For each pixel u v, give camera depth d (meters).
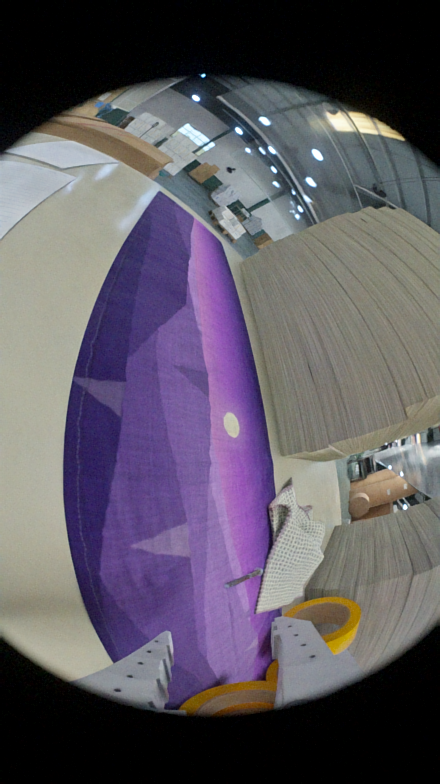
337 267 0.287
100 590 0.057
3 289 0.060
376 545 0.253
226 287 0.319
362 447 0.333
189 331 0.190
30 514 0.053
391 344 0.198
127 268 0.148
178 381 0.157
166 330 0.165
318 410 0.254
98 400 0.102
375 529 0.327
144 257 0.171
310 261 0.326
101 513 0.080
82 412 0.092
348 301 0.257
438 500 0.243
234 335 0.270
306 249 0.341
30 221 0.069
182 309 0.193
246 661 0.073
